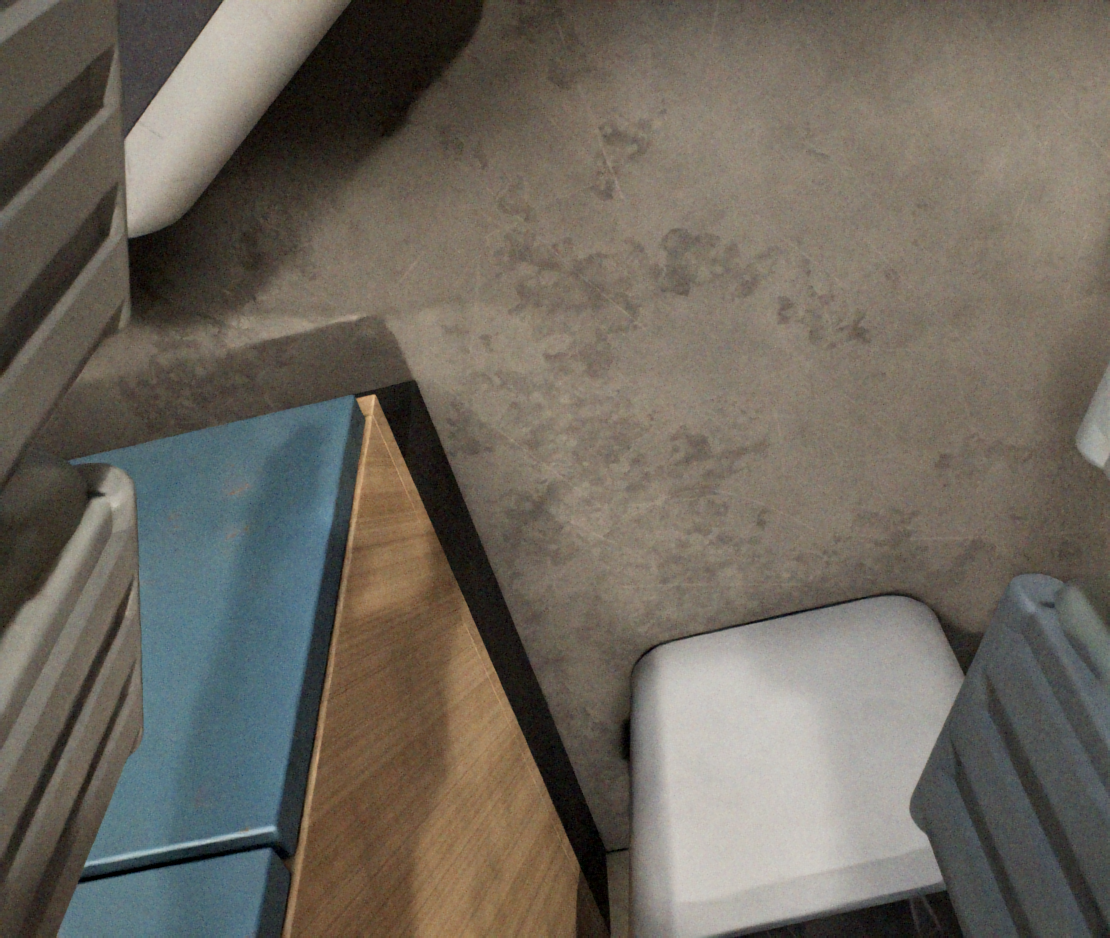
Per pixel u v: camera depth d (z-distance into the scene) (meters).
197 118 0.375
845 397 0.765
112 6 0.051
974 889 0.071
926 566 0.857
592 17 0.616
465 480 0.798
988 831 0.071
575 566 0.848
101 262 0.054
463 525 0.790
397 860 0.536
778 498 0.815
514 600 0.867
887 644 0.830
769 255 0.702
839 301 0.722
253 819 0.433
